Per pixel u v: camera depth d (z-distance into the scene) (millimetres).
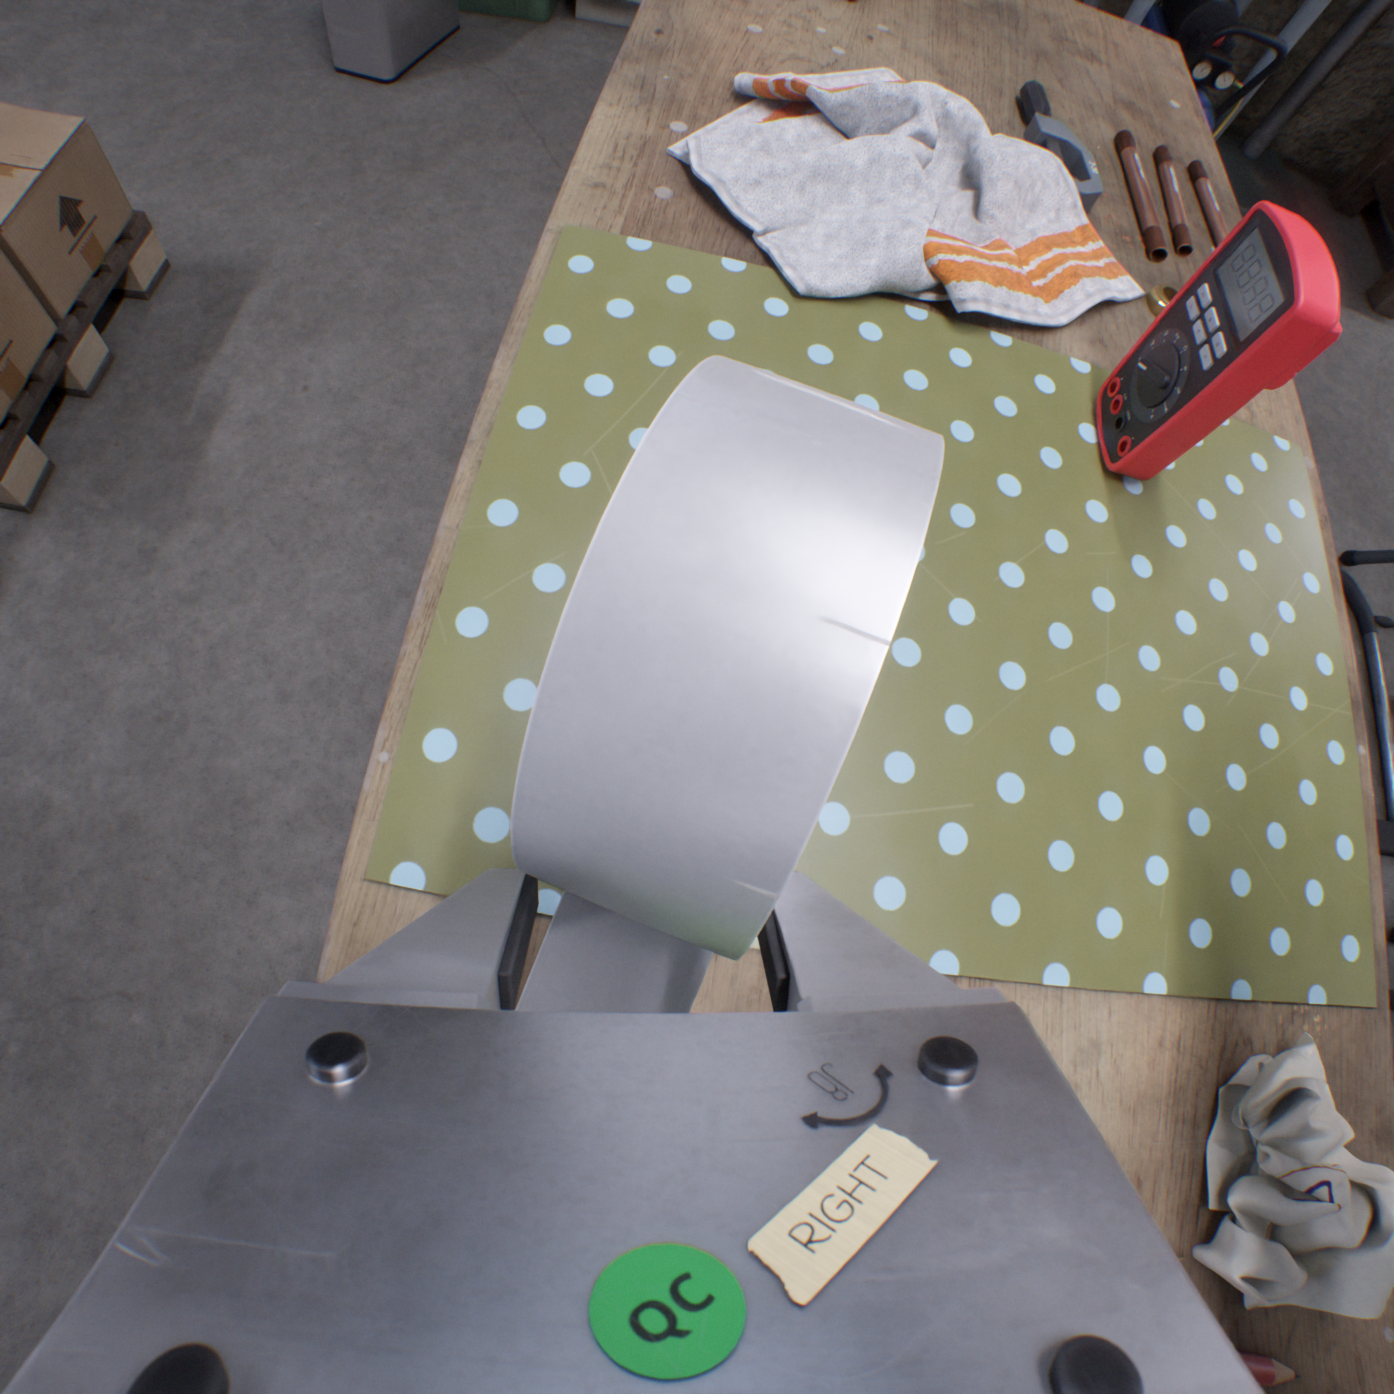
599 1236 56
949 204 522
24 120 1014
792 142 522
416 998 99
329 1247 52
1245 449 520
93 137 1061
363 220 1462
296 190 1468
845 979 111
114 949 982
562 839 104
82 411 1231
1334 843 425
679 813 95
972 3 694
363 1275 50
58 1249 841
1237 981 386
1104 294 521
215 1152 59
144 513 1192
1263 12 1847
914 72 617
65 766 1046
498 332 1413
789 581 90
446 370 1369
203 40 1604
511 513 404
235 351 1317
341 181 1492
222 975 1001
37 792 1026
